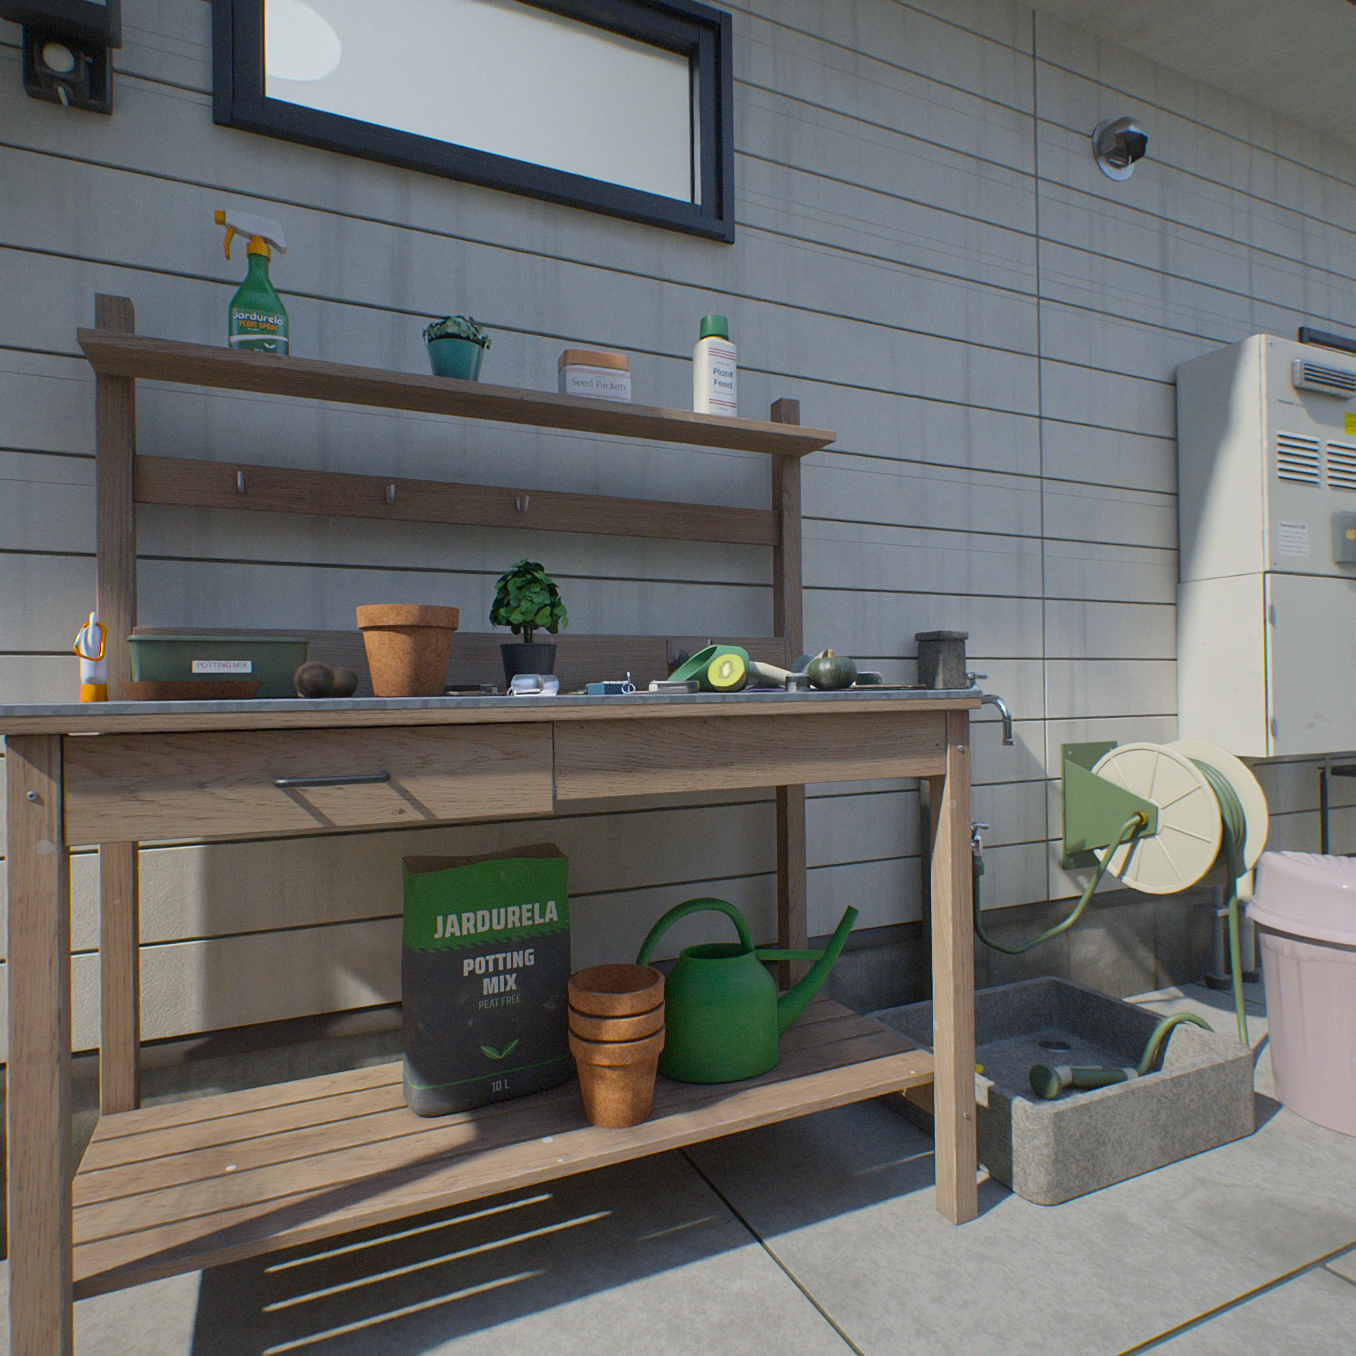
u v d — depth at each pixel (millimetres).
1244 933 2376
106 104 1306
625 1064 1171
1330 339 2652
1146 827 1958
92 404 1318
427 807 996
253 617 1406
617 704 1077
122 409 1270
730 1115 1224
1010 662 2098
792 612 1751
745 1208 1365
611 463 1671
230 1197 1039
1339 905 1550
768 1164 1491
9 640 1271
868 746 1261
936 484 2009
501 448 1581
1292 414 2181
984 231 2081
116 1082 1256
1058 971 2162
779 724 1198
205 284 1384
